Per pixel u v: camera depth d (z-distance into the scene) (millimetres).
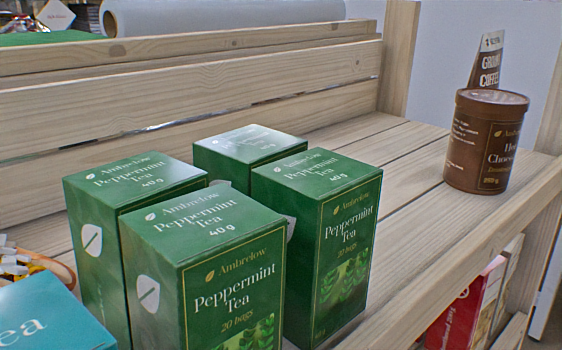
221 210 276
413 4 852
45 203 508
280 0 827
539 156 746
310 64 761
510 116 562
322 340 353
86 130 518
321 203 296
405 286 404
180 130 611
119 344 328
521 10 1735
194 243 242
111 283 307
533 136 1818
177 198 288
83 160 525
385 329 354
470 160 594
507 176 603
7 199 478
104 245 297
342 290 352
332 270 332
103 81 515
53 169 504
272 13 807
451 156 619
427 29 2015
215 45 666
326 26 831
